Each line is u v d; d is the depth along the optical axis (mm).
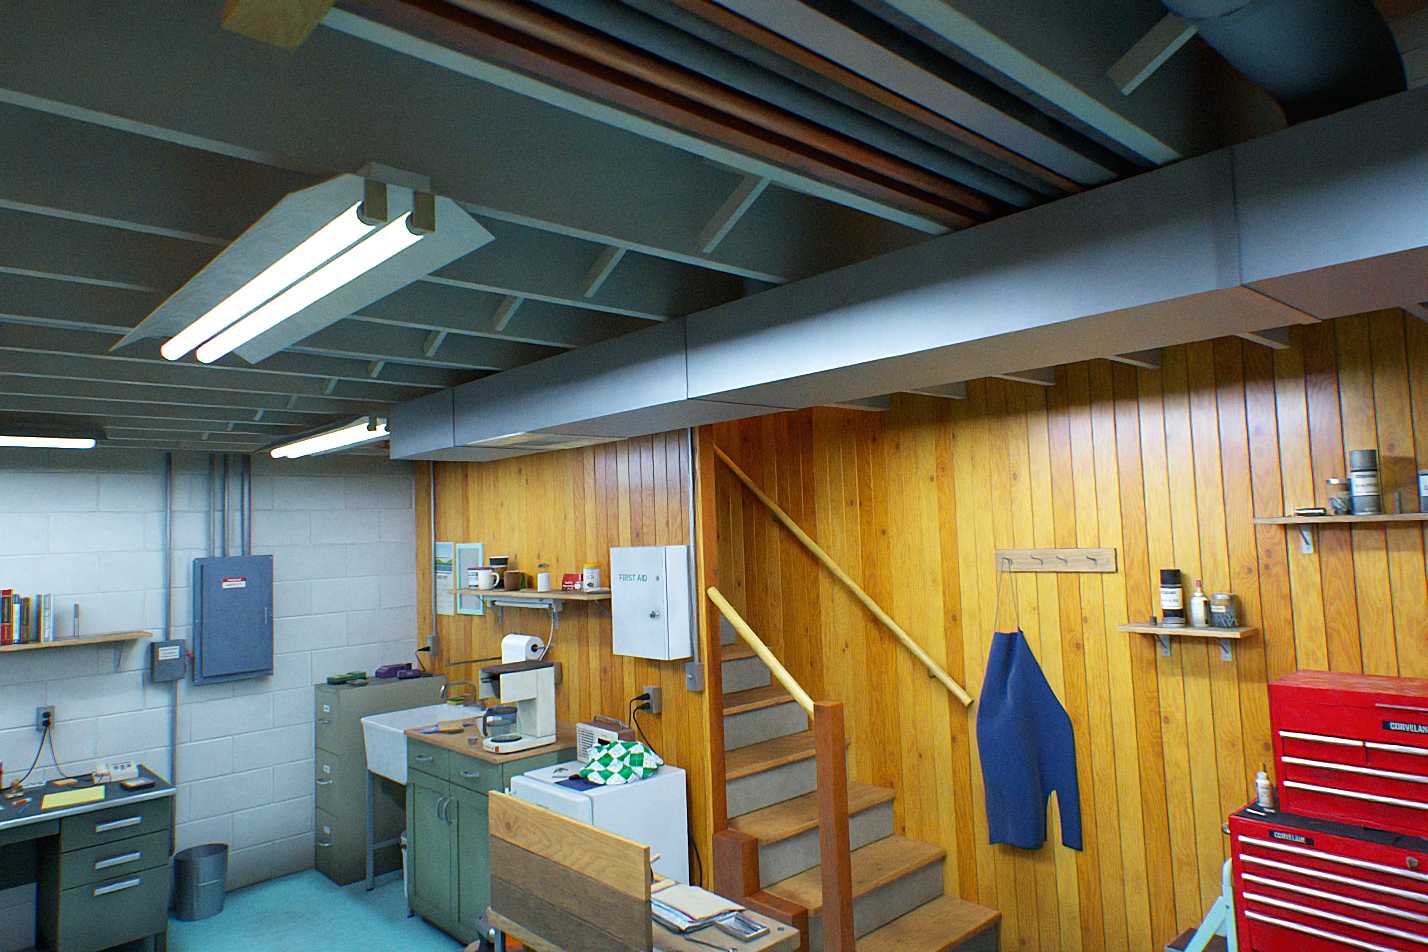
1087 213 1494
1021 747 3611
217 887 4605
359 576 5487
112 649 4630
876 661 4280
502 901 2343
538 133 1576
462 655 5252
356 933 4302
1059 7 1144
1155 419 3368
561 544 4515
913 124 1258
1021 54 1072
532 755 3883
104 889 3965
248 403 3502
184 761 4807
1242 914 2670
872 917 3659
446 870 4102
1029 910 3705
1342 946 2494
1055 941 3623
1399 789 2512
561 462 4527
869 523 4322
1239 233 1329
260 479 5150
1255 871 2646
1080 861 3553
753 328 2059
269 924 4453
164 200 1544
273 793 5086
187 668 4844
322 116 1325
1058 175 1449
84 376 2817
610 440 3089
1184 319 1550
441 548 5465
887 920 3721
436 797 4206
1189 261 1378
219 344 2070
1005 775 3621
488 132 1509
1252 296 1394
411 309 2255
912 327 1742
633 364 2385
